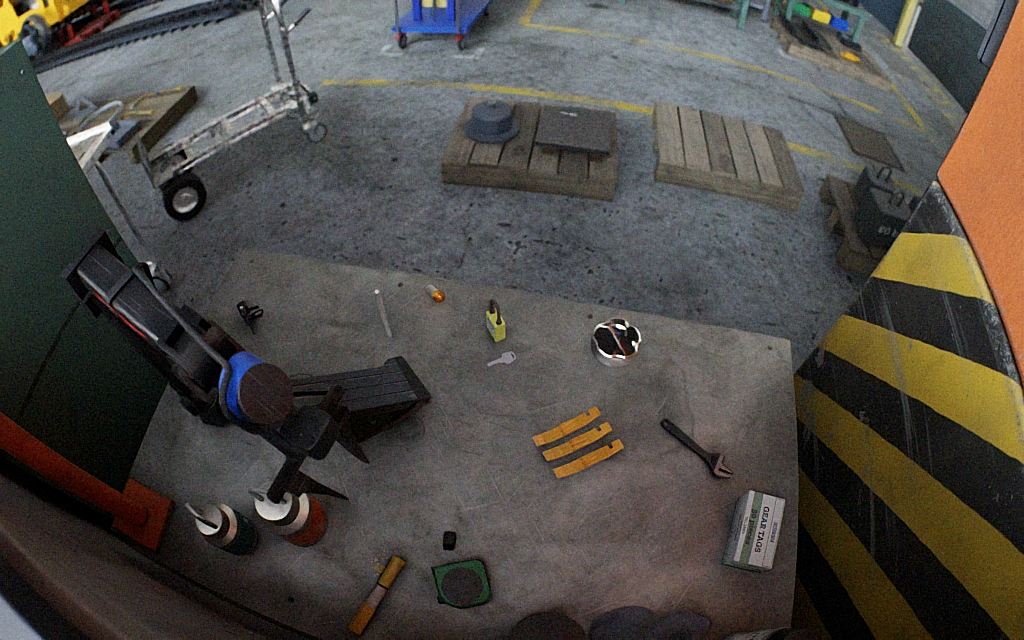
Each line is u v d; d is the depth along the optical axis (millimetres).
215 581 633
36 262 600
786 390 866
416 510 738
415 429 818
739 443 807
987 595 304
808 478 885
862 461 699
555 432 818
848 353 831
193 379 463
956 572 376
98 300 508
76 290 461
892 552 532
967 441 437
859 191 2206
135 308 456
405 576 675
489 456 795
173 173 2094
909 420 588
